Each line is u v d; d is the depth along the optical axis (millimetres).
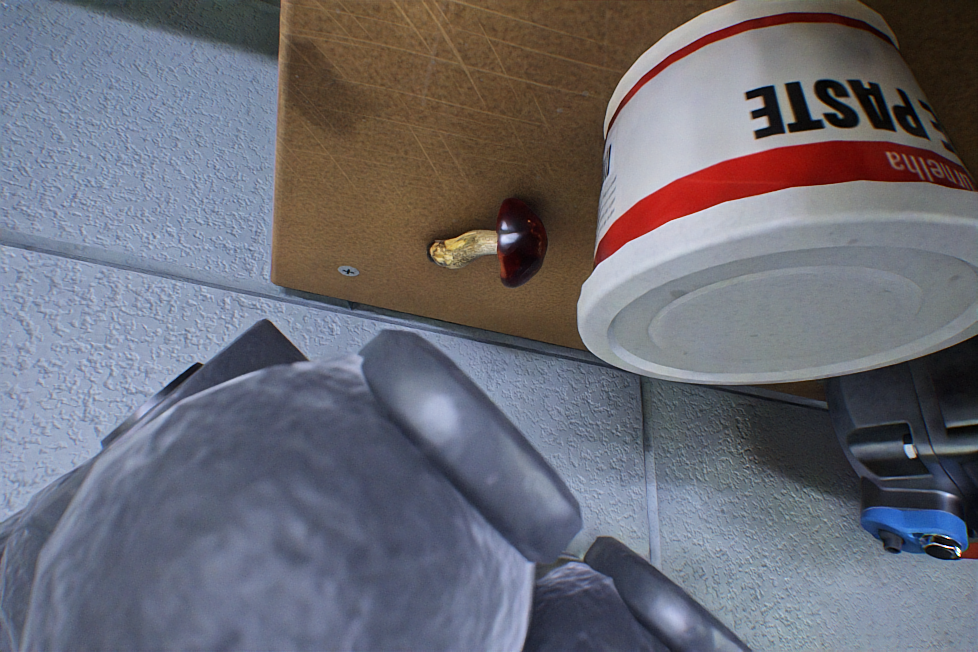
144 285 288
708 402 413
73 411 255
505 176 203
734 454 404
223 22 367
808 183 103
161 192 309
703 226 105
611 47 149
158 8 351
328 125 183
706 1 135
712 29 135
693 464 386
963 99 158
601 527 340
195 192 316
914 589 425
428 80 163
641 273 116
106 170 301
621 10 138
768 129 112
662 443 382
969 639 428
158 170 312
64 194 288
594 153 188
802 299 125
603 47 149
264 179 336
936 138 112
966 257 101
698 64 132
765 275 115
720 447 401
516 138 184
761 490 401
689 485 377
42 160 290
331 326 319
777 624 364
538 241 202
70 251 283
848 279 114
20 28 311
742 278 117
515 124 178
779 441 427
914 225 94
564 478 342
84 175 296
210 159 327
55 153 294
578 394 369
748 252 104
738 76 123
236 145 337
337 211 231
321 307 324
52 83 307
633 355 167
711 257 107
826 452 443
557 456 346
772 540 388
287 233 251
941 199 95
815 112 111
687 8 137
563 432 354
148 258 293
